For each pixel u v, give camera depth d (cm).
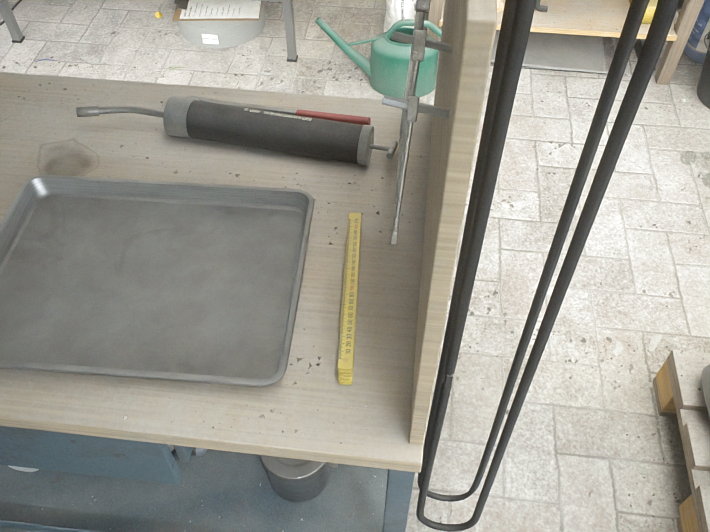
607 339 181.2
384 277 88.0
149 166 100.9
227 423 75.4
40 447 82.6
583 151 63.0
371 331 82.8
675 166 222.6
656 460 160.5
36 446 82.5
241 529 109.1
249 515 110.5
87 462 84.6
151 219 93.8
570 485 156.8
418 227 93.3
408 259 89.8
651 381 173.5
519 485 156.9
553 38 265.8
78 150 103.1
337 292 86.5
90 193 96.3
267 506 111.4
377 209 95.4
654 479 157.7
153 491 113.0
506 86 51.9
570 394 171.3
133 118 107.7
